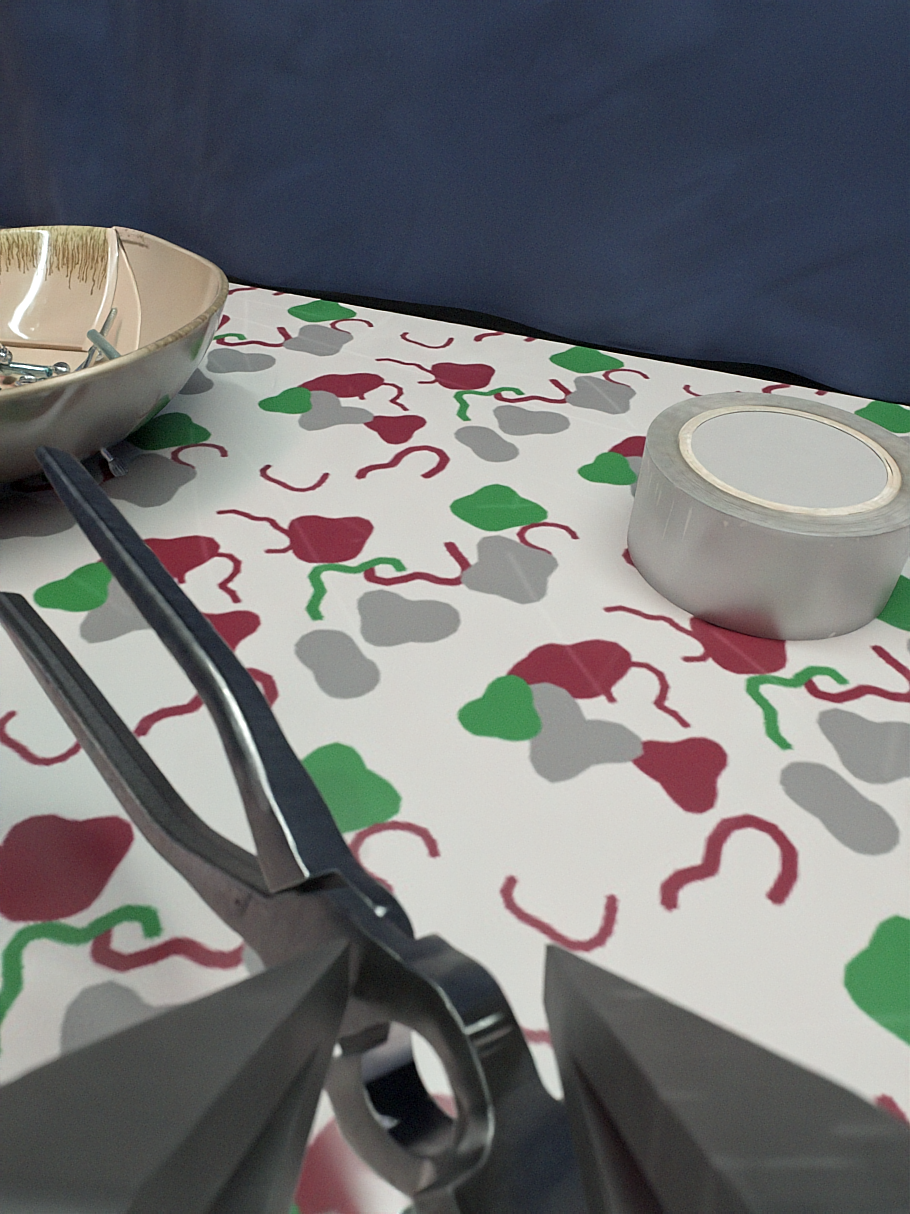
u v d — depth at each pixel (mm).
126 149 614
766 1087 83
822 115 459
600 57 468
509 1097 122
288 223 584
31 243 493
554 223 530
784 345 534
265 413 472
